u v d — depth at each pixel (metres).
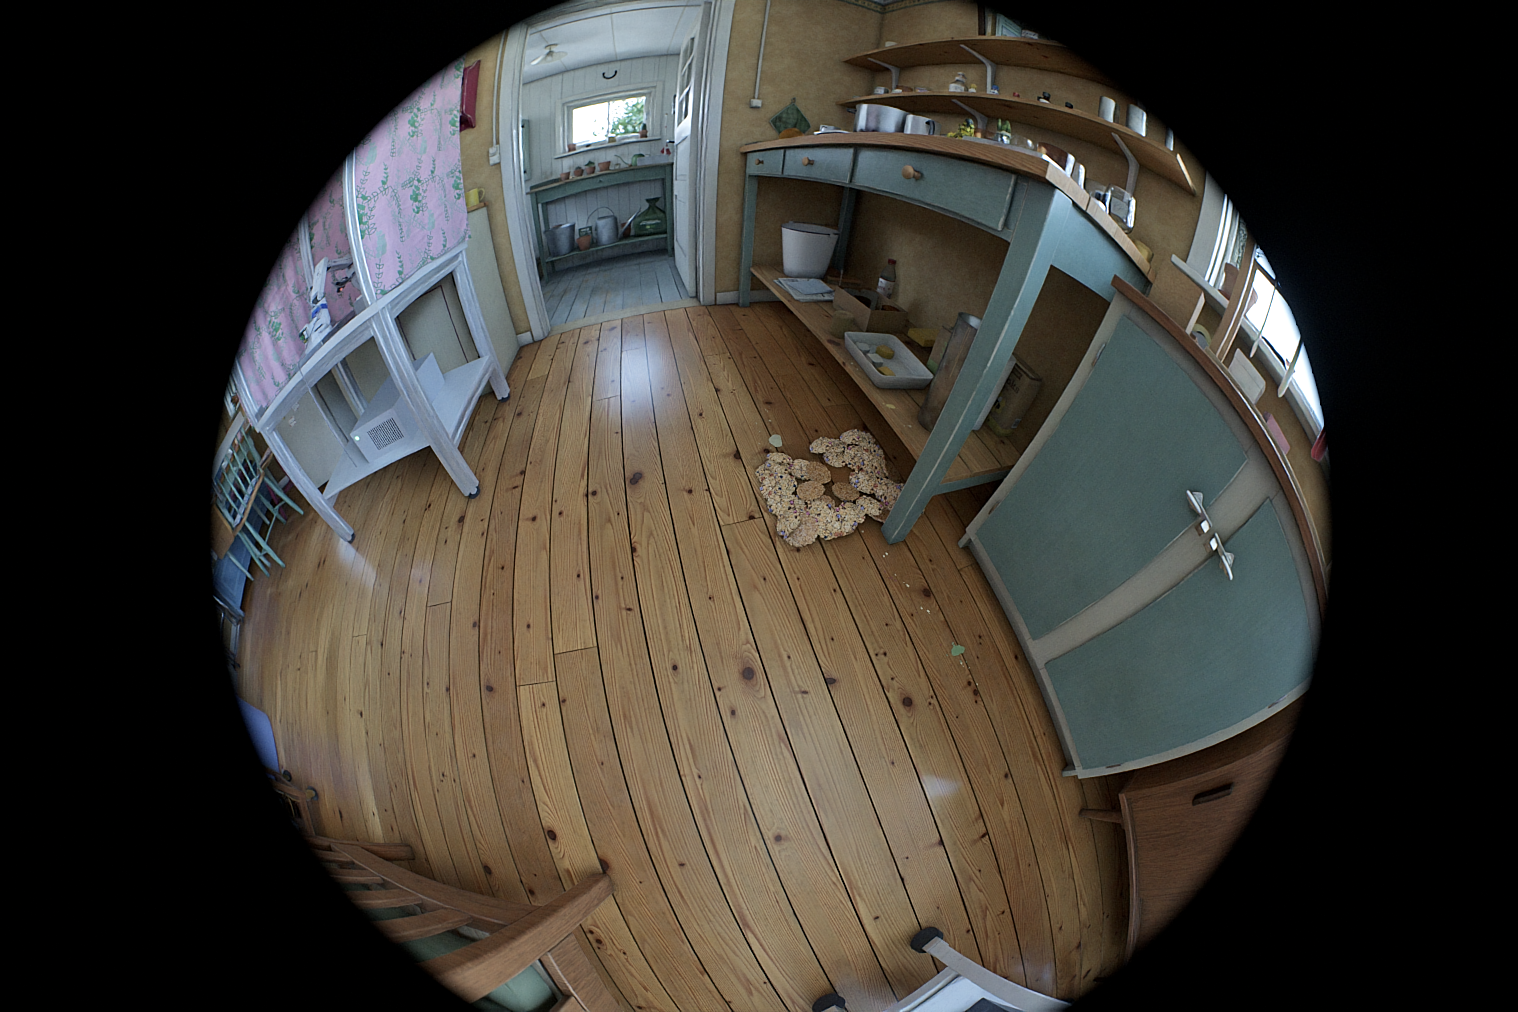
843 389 1.291
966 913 0.373
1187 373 0.222
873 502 0.944
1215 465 0.208
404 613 0.639
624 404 1.154
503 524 0.844
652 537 0.868
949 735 0.642
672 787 0.557
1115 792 0.479
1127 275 0.326
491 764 0.499
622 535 0.863
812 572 0.851
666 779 0.564
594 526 0.870
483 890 0.290
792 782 0.583
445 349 0.933
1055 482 0.555
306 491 0.429
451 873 0.279
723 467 1.014
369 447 0.606
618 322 1.549
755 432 1.108
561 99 0.876
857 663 0.734
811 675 0.713
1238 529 0.176
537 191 1.395
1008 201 0.278
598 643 0.706
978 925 0.337
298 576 0.528
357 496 0.824
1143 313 0.261
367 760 0.349
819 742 0.634
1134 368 0.318
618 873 0.425
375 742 0.397
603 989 0.137
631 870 0.435
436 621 0.653
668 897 0.410
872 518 0.956
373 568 0.681
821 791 0.575
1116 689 0.422
